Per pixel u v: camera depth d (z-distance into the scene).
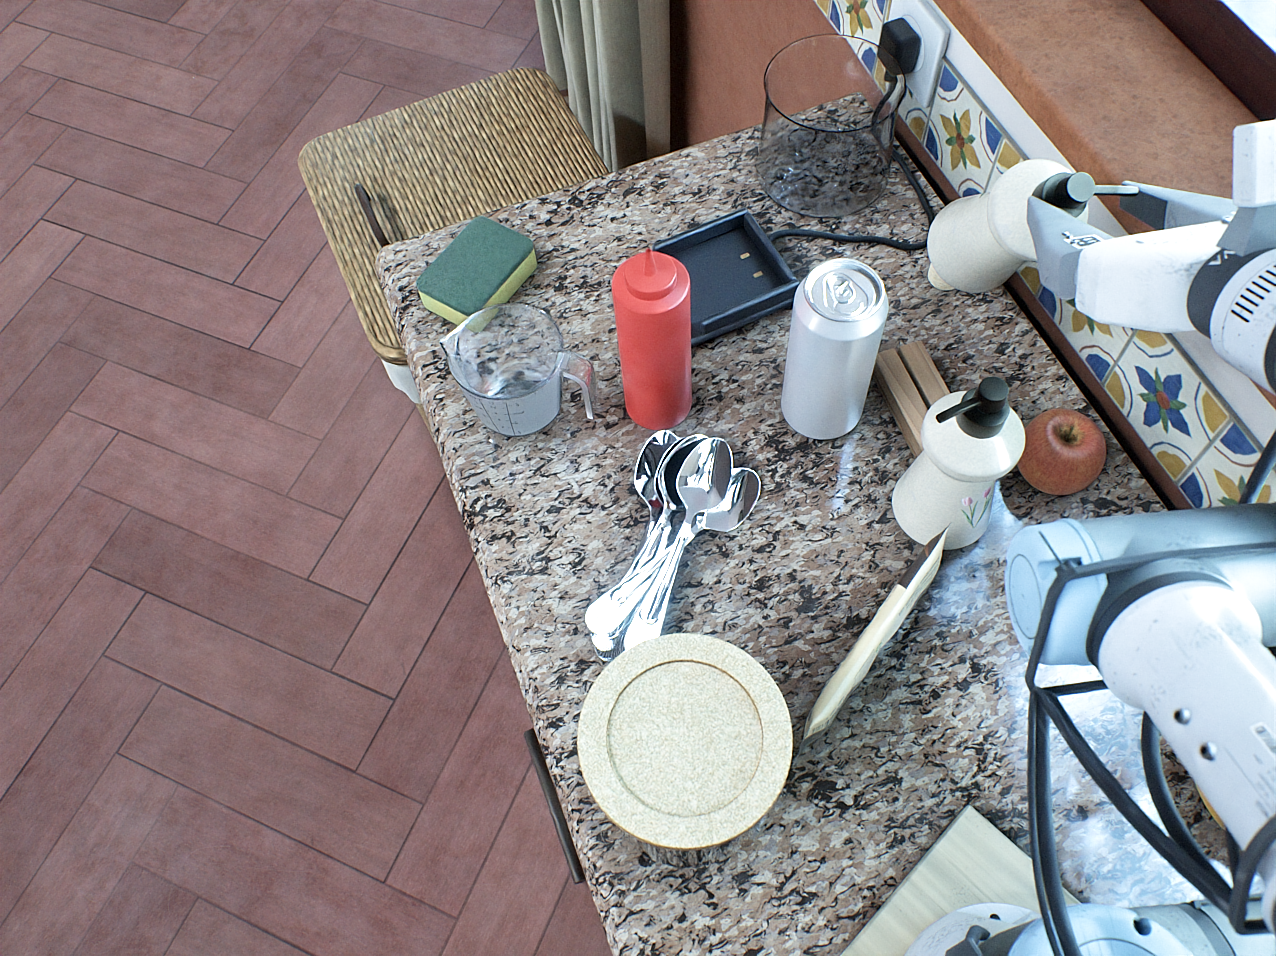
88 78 2.449
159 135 2.344
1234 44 0.749
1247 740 0.347
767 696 0.595
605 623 0.740
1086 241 0.569
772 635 0.763
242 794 1.620
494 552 0.807
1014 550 0.465
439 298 0.891
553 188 1.346
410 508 1.850
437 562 1.797
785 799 0.706
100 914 1.544
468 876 1.545
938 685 0.739
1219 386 0.727
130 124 2.366
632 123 1.644
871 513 0.807
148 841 1.592
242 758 1.647
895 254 0.930
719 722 0.593
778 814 0.702
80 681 1.723
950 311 0.897
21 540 1.857
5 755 1.668
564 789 0.723
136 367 2.031
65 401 2.000
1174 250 0.522
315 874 1.557
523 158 1.375
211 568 1.812
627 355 0.773
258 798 1.616
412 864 1.557
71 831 1.605
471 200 1.343
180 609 1.777
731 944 0.665
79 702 1.706
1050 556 0.434
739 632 0.766
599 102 1.737
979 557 0.785
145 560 1.826
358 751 1.644
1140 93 0.765
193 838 1.591
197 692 1.704
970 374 0.865
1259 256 0.480
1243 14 0.740
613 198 0.979
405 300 0.932
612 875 0.688
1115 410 0.853
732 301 0.898
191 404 1.982
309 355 2.025
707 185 0.981
